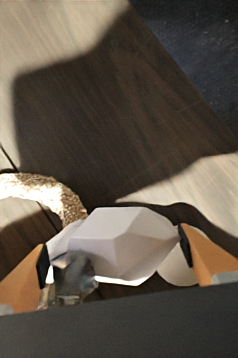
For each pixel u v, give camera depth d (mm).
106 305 164
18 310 200
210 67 1207
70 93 433
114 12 441
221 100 1191
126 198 413
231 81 1196
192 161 413
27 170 426
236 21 1219
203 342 134
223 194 406
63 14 446
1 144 433
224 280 178
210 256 215
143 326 147
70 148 425
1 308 183
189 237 248
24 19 449
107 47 437
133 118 424
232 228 401
